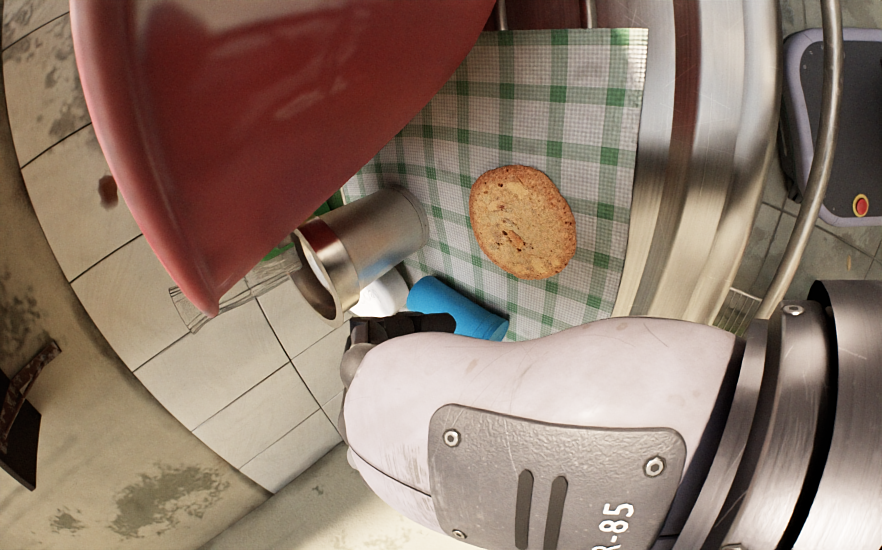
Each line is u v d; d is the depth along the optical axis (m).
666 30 0.076
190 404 0.475
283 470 0.716
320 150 0.056
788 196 0.419
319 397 0.753
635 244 0.137
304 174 0.058
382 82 0.056
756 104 0.062
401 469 0.053
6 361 0.144
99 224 0.283
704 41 0.065
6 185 0.125
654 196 0.119
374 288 0.276
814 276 0.439
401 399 0.055
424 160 0.203
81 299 0.276
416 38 0.054
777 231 0.507
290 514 0.659
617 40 0.091
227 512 0.581
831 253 0.374
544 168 0.150
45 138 0.165
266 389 0.619
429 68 0.071
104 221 0.289
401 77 0.061
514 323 0.223
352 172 0.090
